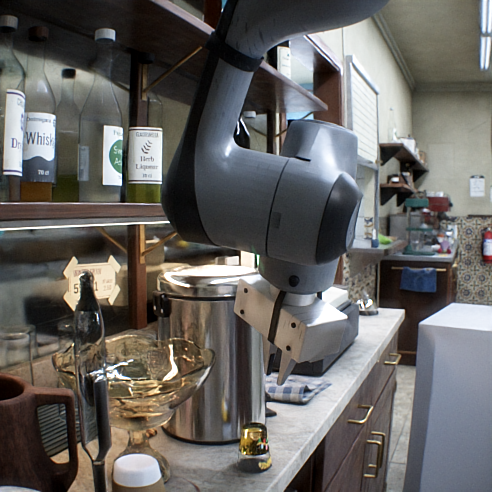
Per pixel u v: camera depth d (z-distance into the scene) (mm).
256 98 1711
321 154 486
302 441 766
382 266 4172
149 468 463
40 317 931
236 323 751
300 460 734
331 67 2881
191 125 465
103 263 1102
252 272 794
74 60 984
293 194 448
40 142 763
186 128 468
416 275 3986
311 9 393
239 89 460
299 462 730
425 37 4683
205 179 464
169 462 689
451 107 6481
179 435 766
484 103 6297
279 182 453
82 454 695
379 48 4324
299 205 446
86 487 601
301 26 413
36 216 646
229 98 454
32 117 753
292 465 700
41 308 934
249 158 472
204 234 483
